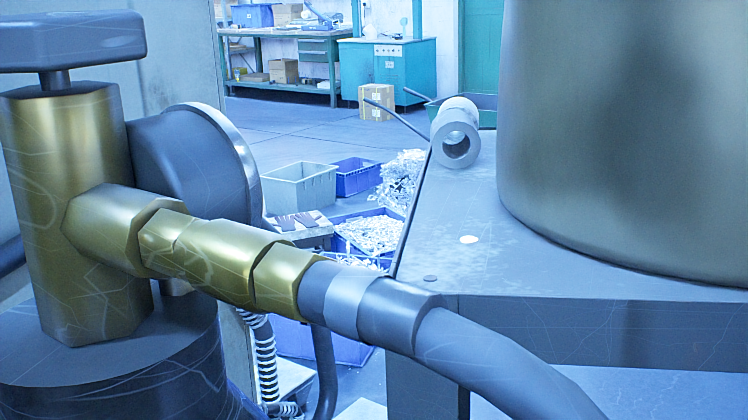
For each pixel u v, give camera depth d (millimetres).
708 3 319
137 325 204
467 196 528
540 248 424
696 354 353
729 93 325
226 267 145
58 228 184
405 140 6258
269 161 5766
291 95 8935
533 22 400
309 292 134
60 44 161
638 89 349
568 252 416
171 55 1005
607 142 369
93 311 194
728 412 2313
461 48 7596
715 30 321
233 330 1192
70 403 178
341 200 4680
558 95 390
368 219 3671
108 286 193
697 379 2503
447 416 389
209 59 1058
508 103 452
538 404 108
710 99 330
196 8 1024
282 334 2760
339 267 136
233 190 209
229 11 9168
